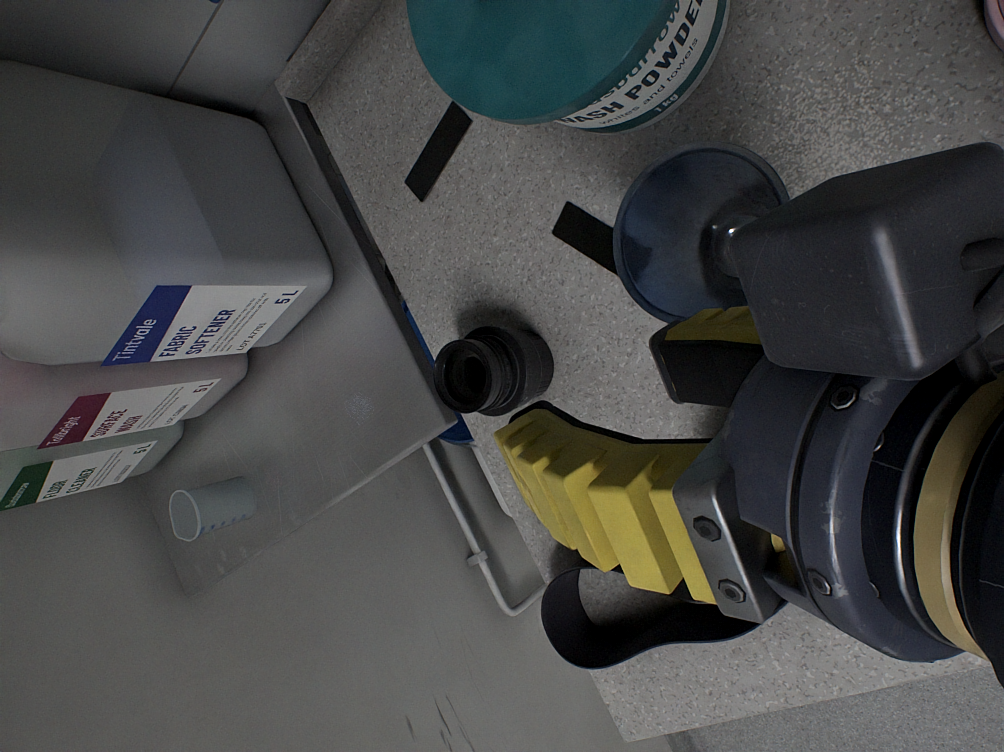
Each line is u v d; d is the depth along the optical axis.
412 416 0.558
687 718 0.452
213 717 0.786
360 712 0.925
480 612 1.183
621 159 0.425
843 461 0.082
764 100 0.373
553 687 1.228
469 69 0.338
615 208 0.432
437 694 1.033
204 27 0.517
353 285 0.577
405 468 1.218
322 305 0.603
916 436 0.079
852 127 0.351
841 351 0.081
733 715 0.433
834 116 0.355
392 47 0.517
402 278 0.544
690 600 0.386
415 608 1.081
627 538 0.116
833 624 0.094
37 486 0.671
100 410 0.577
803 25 0.357
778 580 0.099
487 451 0.518
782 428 0.091
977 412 0.075
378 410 0.580
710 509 0.097
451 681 1.064
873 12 0.339
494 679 1.133
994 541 0.065
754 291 0.090
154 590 0.805
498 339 0.439
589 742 1.228
